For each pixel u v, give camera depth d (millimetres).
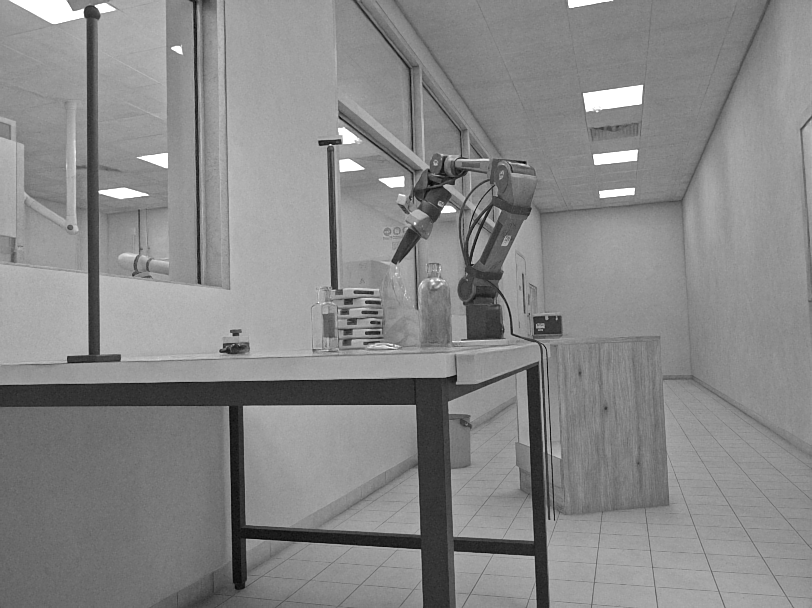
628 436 3312
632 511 3242
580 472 3250
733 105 6596
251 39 2791
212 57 2558
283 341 2925
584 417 3272
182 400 1032
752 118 5741
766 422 5818
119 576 1922
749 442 5102
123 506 1952
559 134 7988
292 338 3006
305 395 970
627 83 6430
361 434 3727
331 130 3541
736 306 7042
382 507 3494
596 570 2447
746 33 5428
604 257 12629
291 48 3140
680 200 12232
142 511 2027
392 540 2216
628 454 3306
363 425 3762
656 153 8980
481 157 7922
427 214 1719
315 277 3265
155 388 1047
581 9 4937
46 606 1678
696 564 2471
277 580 2458
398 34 4779
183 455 2228
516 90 6517
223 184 2545
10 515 1594
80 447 1810
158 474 2105
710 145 8295
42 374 1102
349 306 1698
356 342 1677
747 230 6229
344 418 3514
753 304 6131
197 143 2533
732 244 7087
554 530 2971
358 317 1675
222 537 2416
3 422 1589
